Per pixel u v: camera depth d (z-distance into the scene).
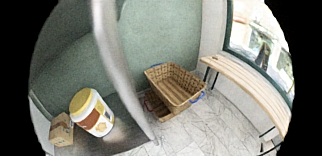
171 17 0.521
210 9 0.475
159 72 0.722
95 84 0.544
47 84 0.205
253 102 0.450
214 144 0.461
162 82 0.786
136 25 0.458
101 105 0.354
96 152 0.280
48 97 0.237
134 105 0.159
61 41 0.109
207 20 0.590
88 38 0.333
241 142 0.381
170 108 0.516
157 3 0.400
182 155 0.449
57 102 0.339
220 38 0.592
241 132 0.450
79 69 0.400
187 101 0.435
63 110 0.414
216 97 0.810
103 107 0.369
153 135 0.337
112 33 0.073
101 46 0.075
